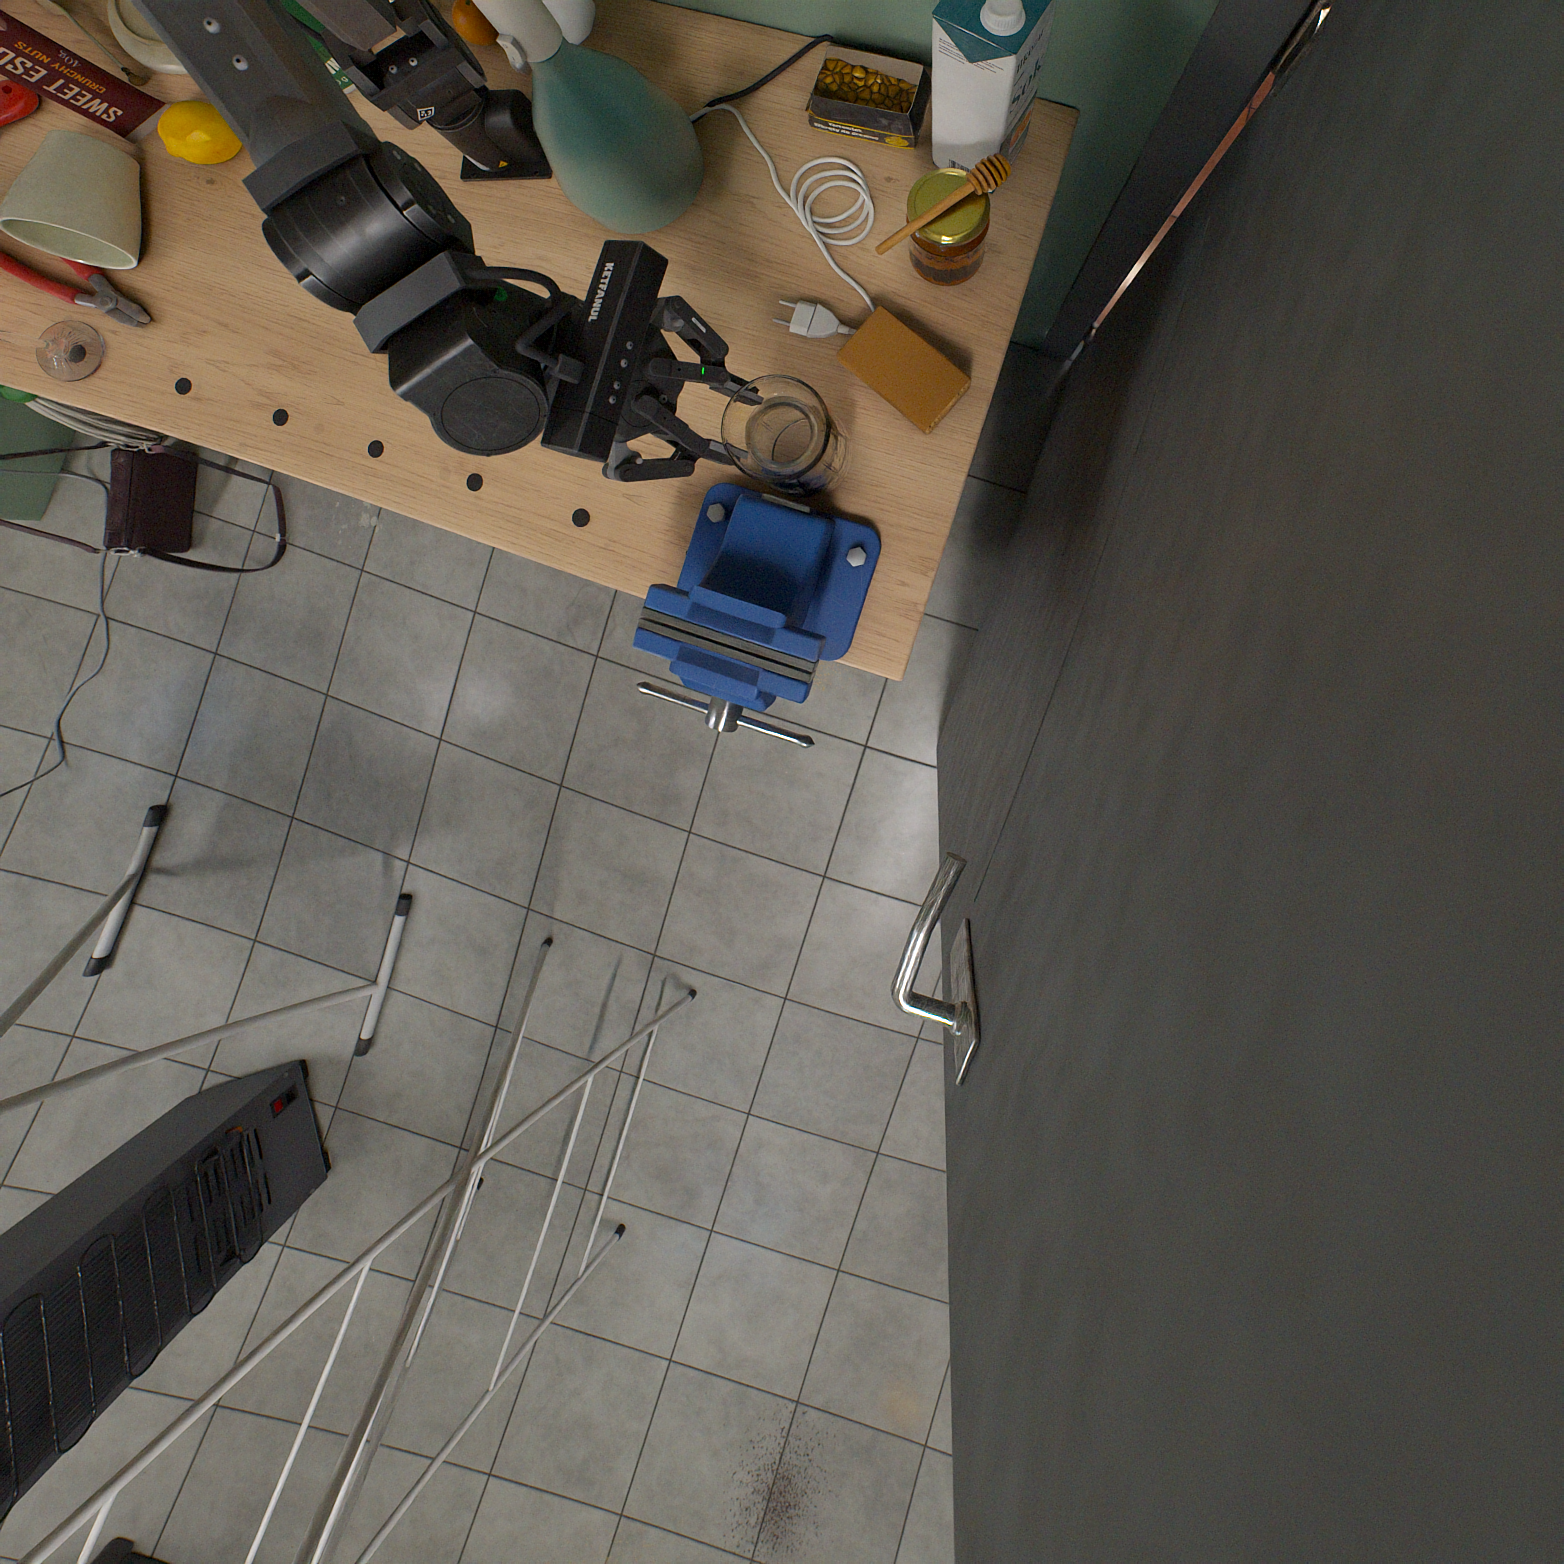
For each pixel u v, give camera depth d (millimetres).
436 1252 871
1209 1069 219
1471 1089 134
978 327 711
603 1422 1494
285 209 314
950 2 495
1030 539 1206
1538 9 235
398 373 331
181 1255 1240
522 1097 1518
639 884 1537
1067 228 996
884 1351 1499
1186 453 509
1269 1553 146
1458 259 239
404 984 1526
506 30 465
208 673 1551
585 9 681
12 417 1468
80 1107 1517
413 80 563
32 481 1528
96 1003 1524
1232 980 227
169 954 1528
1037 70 579
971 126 611
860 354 676
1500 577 177
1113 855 373
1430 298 251
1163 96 662
